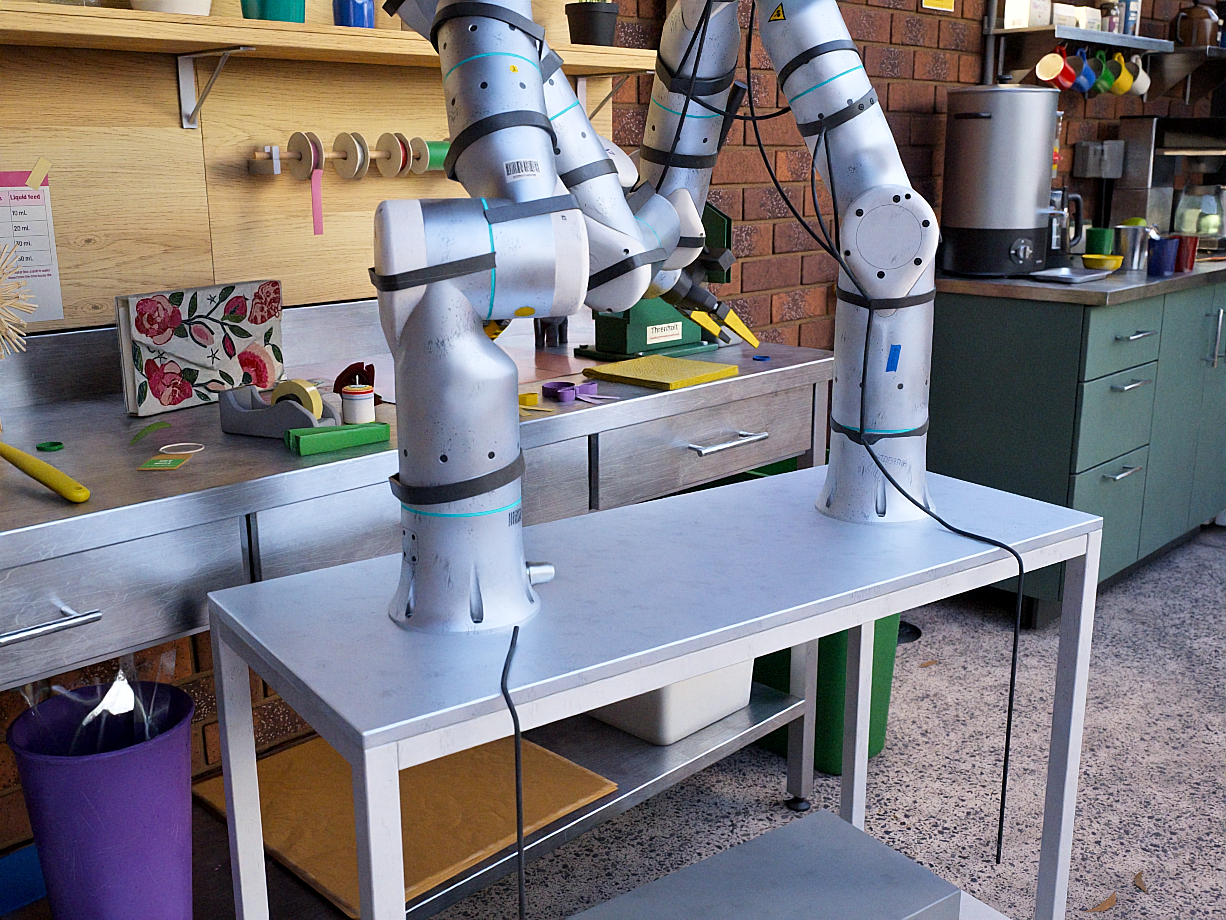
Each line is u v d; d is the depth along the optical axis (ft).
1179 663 10.035
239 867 4.589
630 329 6.892
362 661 3.804
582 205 4.740
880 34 10.336
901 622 10.907
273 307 6.046
